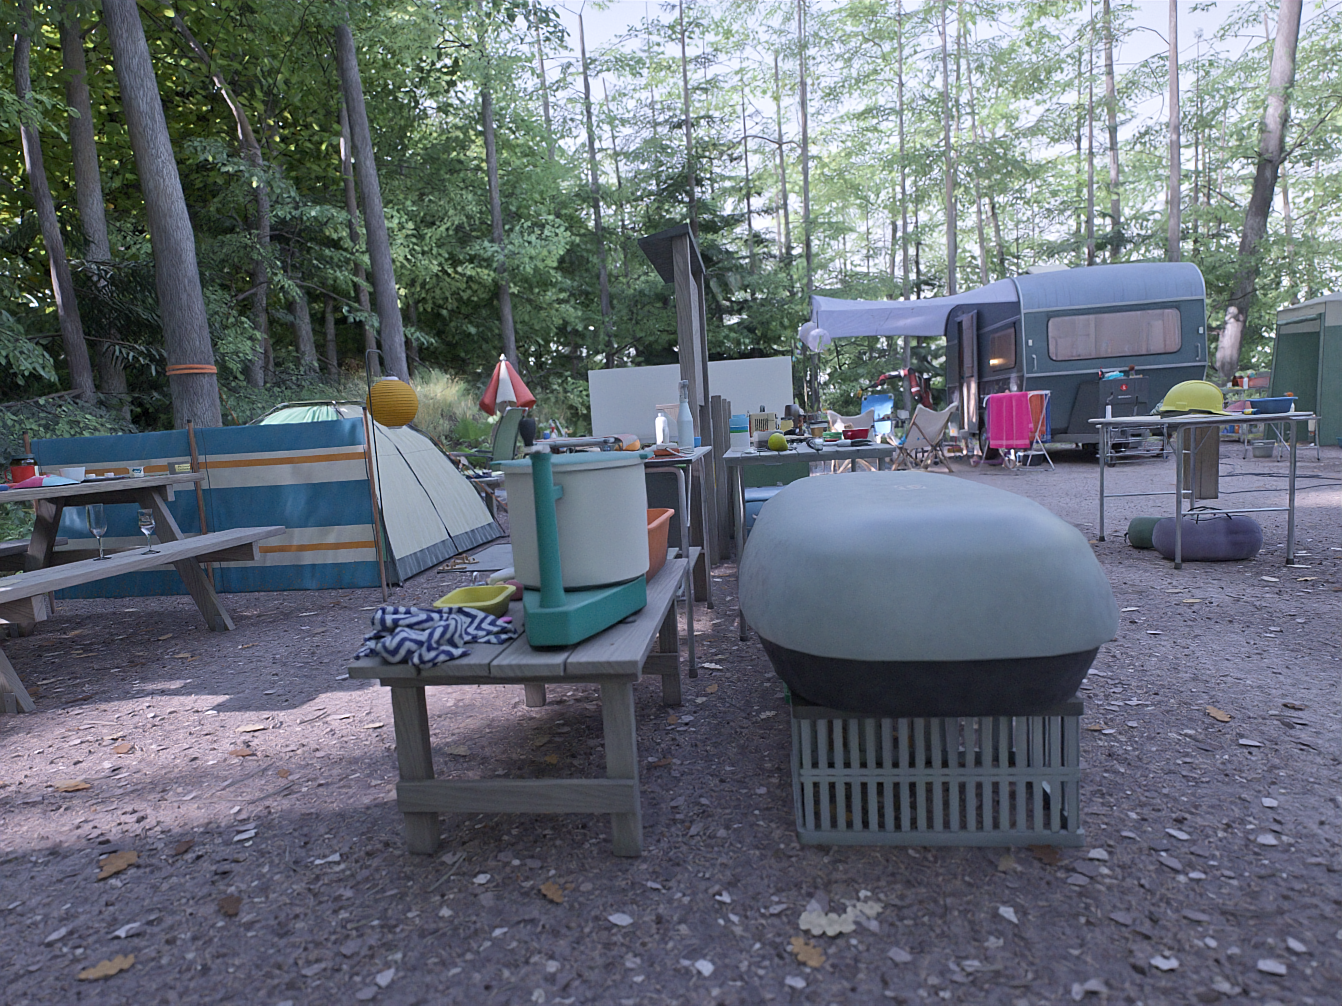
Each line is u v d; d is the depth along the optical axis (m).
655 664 2.165
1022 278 9.111
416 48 12.615
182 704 2.473
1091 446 11.275
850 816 1.522
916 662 1.224
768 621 1.363
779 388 5.926
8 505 4.944
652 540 1.911
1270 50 18.565
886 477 1.941
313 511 3.896
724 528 4.413
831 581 1.256
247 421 9.551
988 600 1.190
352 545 3.893
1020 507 1.326
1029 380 8.966
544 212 15.442
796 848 1.423
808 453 2.636
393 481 4.751
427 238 14.374
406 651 1.357
